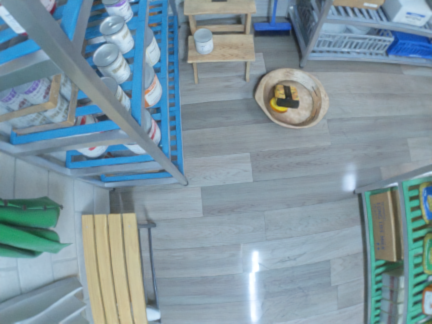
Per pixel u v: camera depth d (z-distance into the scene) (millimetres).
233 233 1575
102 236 1176
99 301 1099
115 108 534
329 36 1515
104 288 1115
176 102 1606
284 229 1569
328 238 1544
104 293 1109
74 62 355
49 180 999
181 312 1466
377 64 1822
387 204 1225
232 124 1732
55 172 1028
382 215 1276
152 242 1574
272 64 1828
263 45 1869
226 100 1772
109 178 1511
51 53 317
